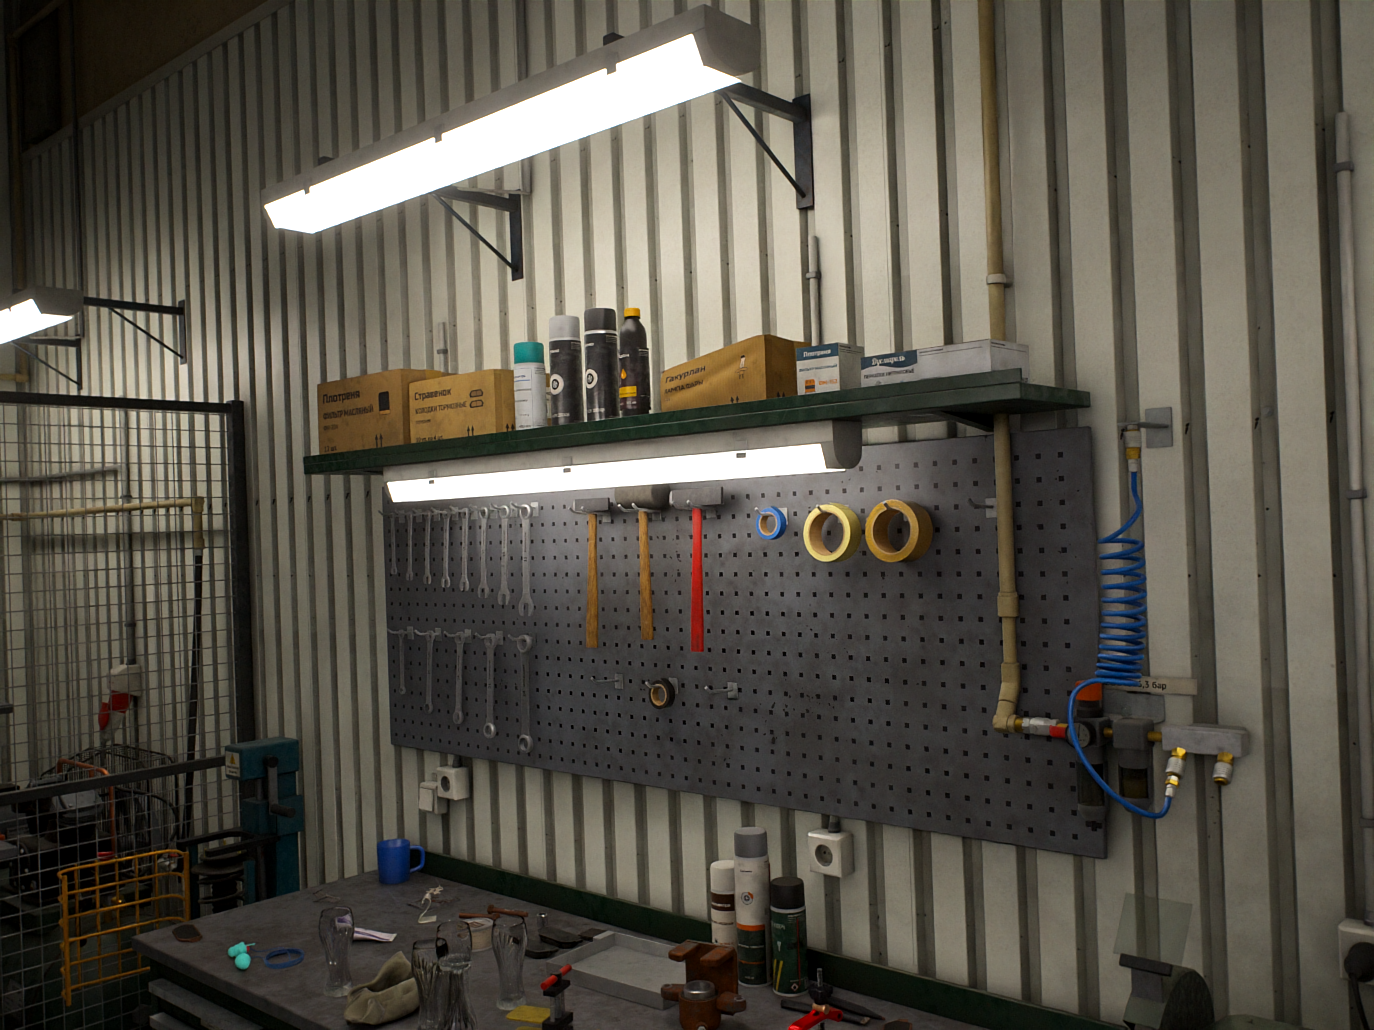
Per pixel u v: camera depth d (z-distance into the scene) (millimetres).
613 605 2602
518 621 2814
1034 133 1967
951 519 2051
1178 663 1830
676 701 2485
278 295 3556
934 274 2095
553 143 2757
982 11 1962
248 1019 2398
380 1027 2130
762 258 2356
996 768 2004
